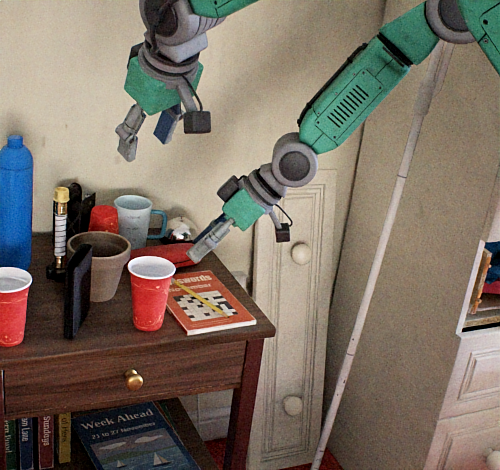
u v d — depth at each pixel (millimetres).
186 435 1769
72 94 1564
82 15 1504
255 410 1937
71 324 1287
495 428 1778
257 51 1689
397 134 1741
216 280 1534
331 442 2094
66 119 1580
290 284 1900
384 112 1780
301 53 1734
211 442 2082
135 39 1569
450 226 1595
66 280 1255
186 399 2016
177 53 842
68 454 1627
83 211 1548
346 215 1975
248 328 1405
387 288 1816
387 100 1766
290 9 1678
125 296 1451
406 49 1144
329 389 2088
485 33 596
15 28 1462
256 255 1848
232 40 1655
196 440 1758
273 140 1799
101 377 1330
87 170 1646
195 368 1404
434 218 1641
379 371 1865
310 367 1983
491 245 1667
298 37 1714
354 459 1991
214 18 778
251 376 1463
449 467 1764
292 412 1929
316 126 1202
